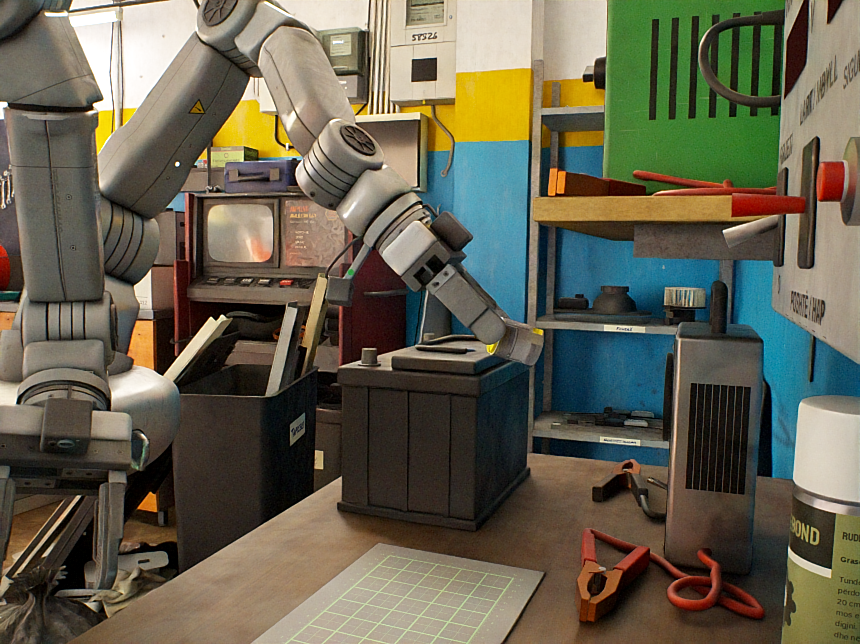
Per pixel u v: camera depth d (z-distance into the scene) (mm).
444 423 812
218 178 3320
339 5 3263
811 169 295
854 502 410
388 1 3185
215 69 865
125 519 2352
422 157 3121
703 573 705
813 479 425
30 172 552
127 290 912
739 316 2468
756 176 636
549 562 728
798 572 436
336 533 795
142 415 816
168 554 2125
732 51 634
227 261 2913
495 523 833
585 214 526
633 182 671
